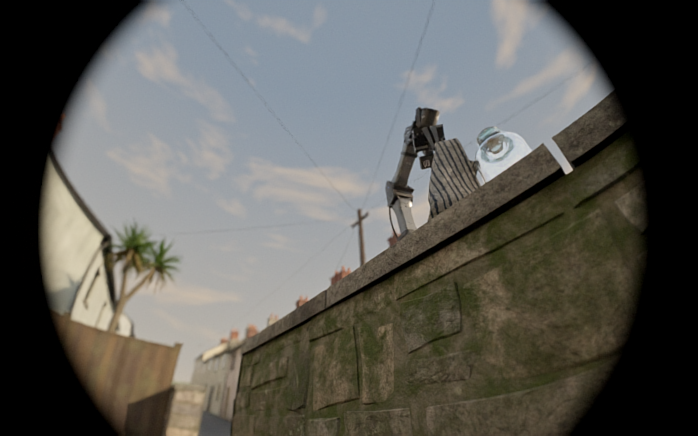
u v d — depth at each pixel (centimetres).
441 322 47.5
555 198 38.4
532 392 31.4
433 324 48.6
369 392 55.2
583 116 35.8
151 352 359.3
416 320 51.7
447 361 43.7
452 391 41.1
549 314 33.4
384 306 61.7
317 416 66.7
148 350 357.7
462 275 47.9
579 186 35.3
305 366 80.0
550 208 38.1
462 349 42.7
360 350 63.0
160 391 339.8
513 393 33.5
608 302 27.6
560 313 32.3
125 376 321.7
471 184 62.0
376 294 65.1
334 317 75.8
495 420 33.7
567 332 30.7
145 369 343.2
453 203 56.2
